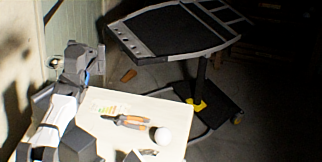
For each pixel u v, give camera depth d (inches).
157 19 105.70
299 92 133.93
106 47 120.10
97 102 73.59
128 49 93.63
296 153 114.74
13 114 72.21
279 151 114.93
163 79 134.98
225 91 132.29
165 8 109.91
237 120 120.44
